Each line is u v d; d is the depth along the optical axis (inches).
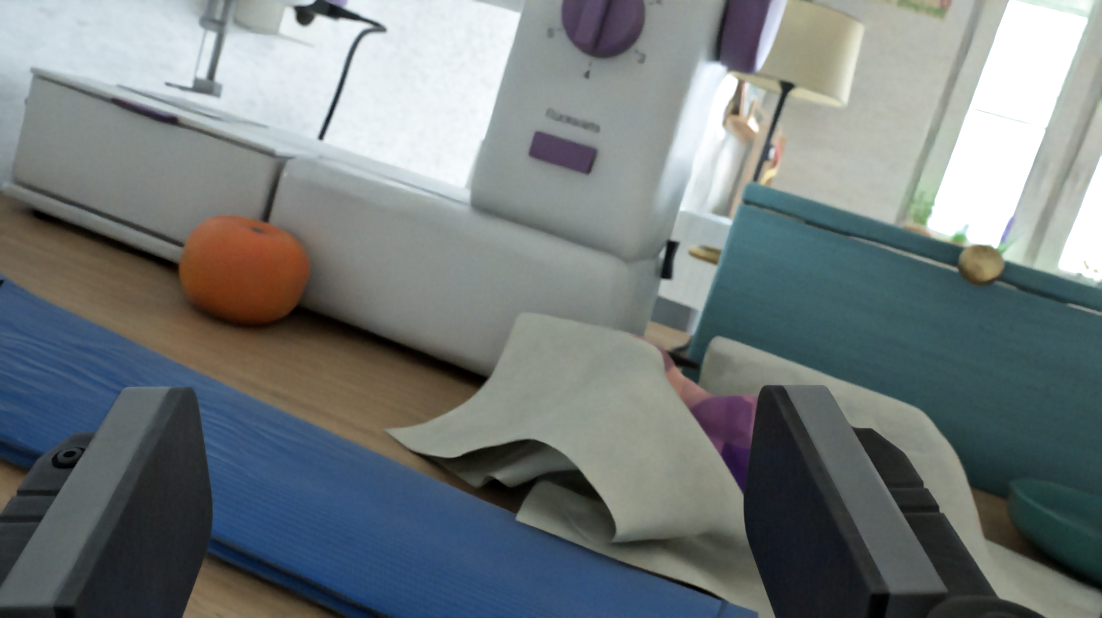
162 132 21.83
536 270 19.63
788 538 4.23
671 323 67.87
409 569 10.75
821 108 171.83
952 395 25.59
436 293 20.27
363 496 12.22
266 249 19.19
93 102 22.28
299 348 19.34
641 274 22.17
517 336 18.01
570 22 19.83
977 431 25.52
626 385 15.02
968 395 25.50
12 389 12.18
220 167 21.49
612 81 20.31
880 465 4.25
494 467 15.56
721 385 21.71
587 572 12.04
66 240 22.07
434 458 15.54
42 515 3.80
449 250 20.12
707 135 129.91
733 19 20.59
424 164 49.42
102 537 3.46
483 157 21.43
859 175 170.90
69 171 22.60
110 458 3.87
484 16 50.24
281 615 9.90
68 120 22.51
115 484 3.72
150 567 3.90
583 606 11.10
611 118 20.38
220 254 18.90
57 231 22.63
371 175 21.77
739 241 26.63
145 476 3.84
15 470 11.14
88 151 22.42
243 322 19.51
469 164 55.05
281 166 21.50
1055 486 23.11
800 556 4.07
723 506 14.08
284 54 35.11
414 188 21.87
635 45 20.13
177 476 4.24
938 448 18.42
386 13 40.88
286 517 11.08
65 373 13.16
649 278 23.13
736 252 26.67
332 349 19.99
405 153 46.97
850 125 170.70
